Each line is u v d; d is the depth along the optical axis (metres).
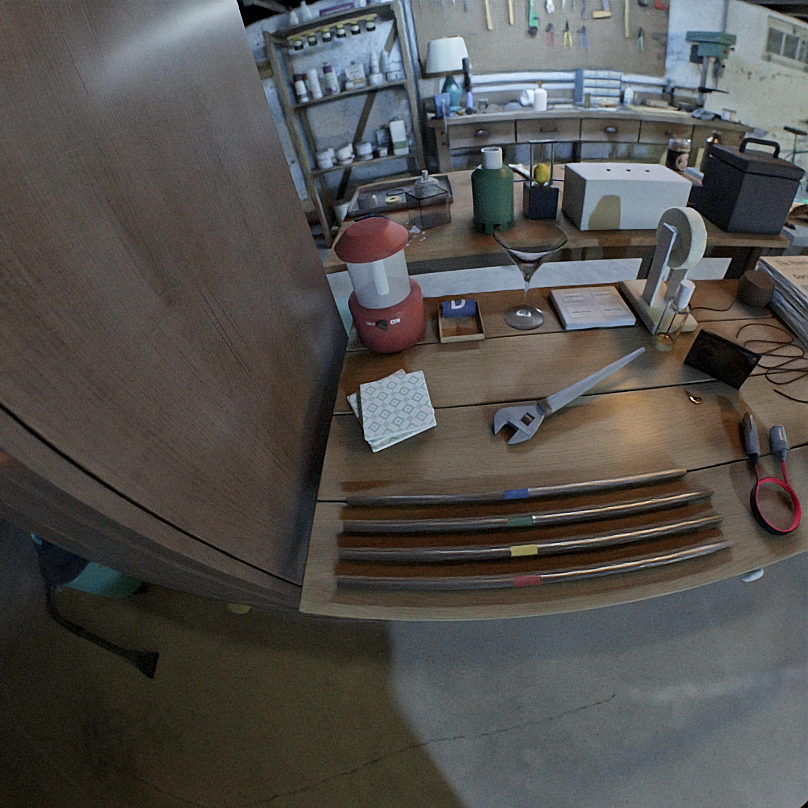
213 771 0.620
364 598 0.344
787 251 0.618
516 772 0.575
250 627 0.956
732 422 0.387
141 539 0.225
